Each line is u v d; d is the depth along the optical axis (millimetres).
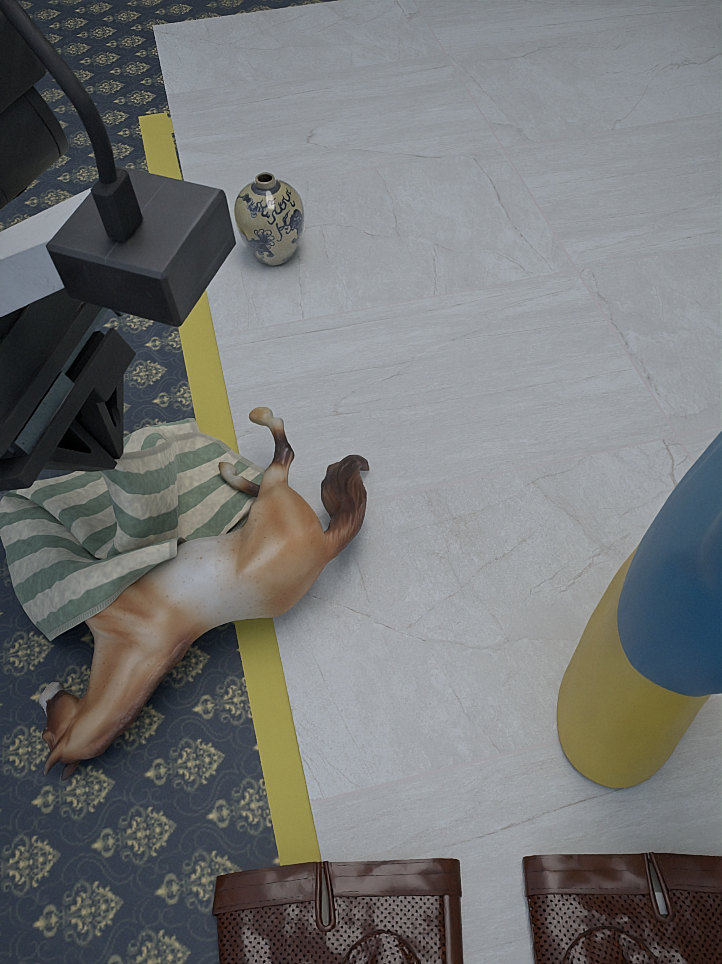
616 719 365
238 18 893
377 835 406
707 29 859
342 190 711
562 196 700
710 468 297
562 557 495
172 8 916
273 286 641
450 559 496
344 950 376
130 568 427
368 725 438
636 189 704
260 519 445
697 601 275
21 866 404
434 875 384
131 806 420
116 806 420
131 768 431
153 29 882
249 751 435
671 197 696
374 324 614
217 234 264
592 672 375
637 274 641
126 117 790
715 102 779
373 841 404
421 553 499
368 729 437
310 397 574
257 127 770
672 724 352
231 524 508
